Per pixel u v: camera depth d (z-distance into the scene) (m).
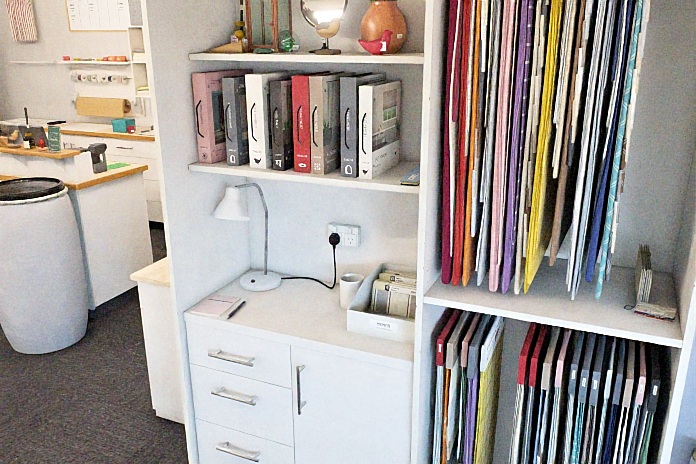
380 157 1.783
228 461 2.138
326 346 1.812
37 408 3.031
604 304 1.558
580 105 1.453
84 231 3.753
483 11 1.391
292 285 2.222
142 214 4.203
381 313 1.993
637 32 1.276
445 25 1.491
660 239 1.744
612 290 1.641
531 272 1.506
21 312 3.405
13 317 3.422
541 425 1.630
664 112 1.648
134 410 3.011
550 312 1.515
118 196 3.977
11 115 6.637
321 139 1.767
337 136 1.852
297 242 2.259
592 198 1.561
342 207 2.138
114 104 5.797
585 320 1.473
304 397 1.910
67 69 6.117
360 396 1.819
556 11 1.313
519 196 1.529
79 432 2.848
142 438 2.804
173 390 2.866
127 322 3.921
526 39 1.386
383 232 2.101
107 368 3.388
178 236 1.950
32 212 3.287
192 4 1.875
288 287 2.205
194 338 2.032
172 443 2.769
